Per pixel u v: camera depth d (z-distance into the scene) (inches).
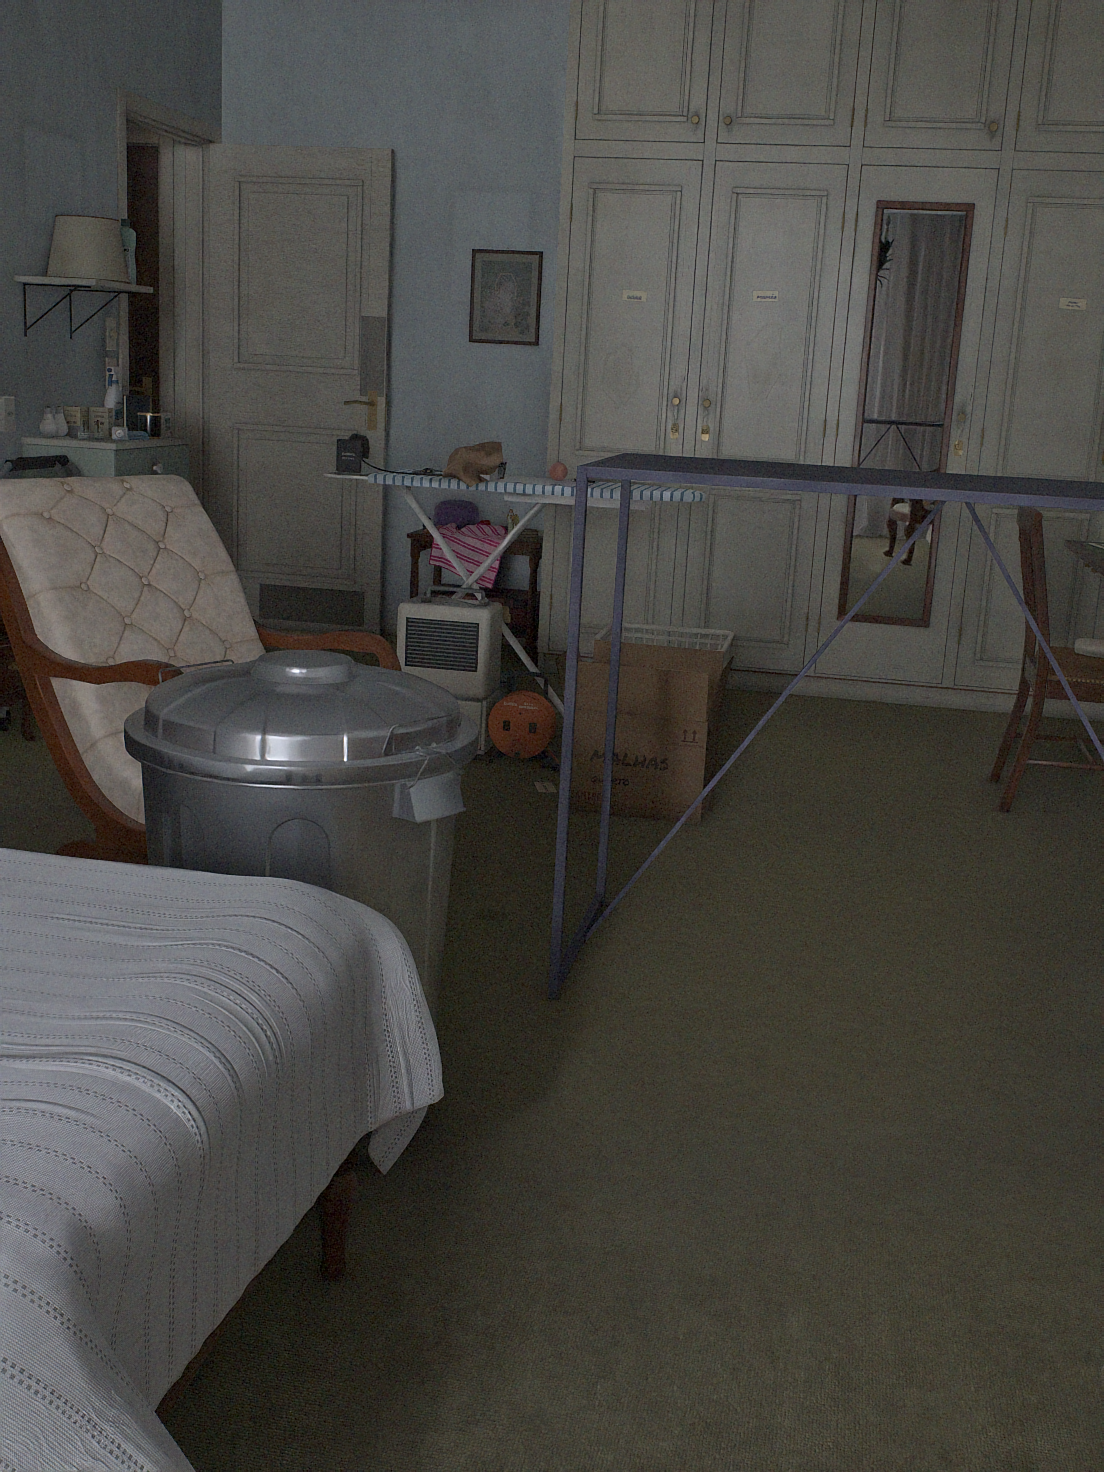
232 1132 59.43
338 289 261.94
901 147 223.48
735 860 158.29
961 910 146.68
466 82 256.68
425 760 87.48
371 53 258.61
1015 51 217.90
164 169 269.07
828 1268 85.90
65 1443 44.13
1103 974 132.23
